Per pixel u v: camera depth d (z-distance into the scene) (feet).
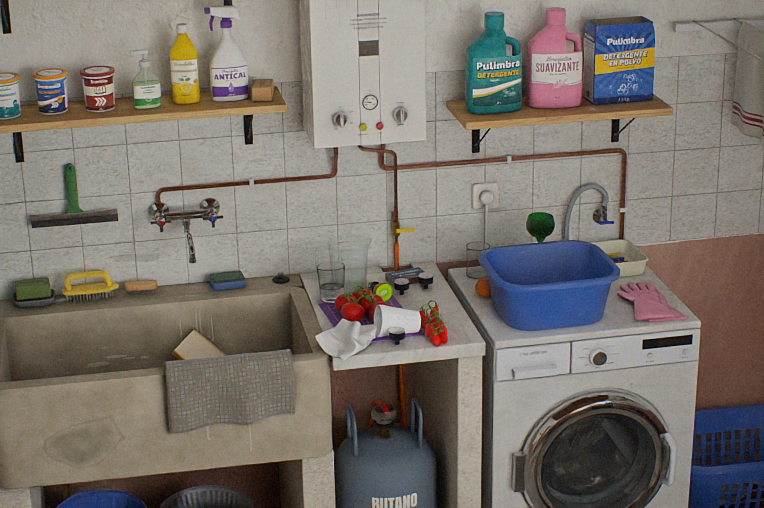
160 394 13.166
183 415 13.170
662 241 15.874
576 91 14.514
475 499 14.263
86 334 14.515
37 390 12.937
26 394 12.931
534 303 13.715
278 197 14.906
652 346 13.982
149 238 14.804
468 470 14.136
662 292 14.638
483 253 14.354
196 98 13.981
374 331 13.554
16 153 14.237
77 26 13.946
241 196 14.830
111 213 14.536
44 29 13.897
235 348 14.859
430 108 14.876
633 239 15.801
